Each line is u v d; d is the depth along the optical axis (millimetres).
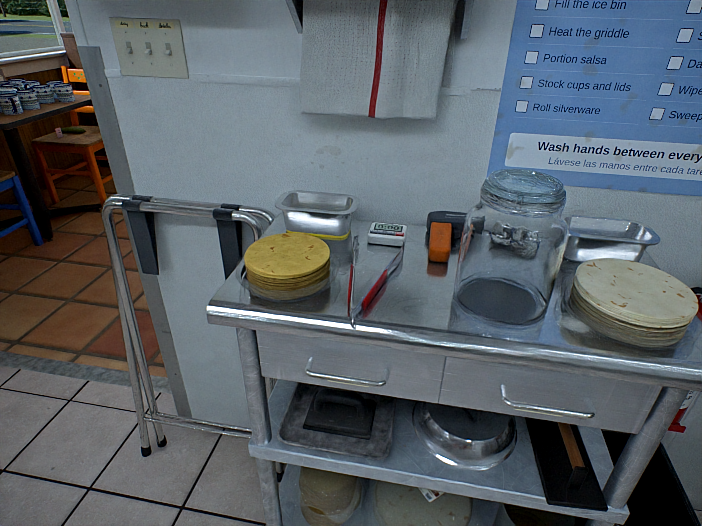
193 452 1487
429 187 991
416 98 854
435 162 960
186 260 1223
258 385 856
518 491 864
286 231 968
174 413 1624
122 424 1578
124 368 1815
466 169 956
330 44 837
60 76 3465
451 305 745
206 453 1485
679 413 1030
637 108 836
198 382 1474
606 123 859
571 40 801
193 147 1047
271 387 1279
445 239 874
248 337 791
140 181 1122
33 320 2067
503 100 872
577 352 655
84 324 2049
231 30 903
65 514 1304
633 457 770
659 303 666
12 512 1305
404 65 831
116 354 1885
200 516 1305
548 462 906
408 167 977
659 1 751
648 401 681
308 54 851
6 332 1992
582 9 776
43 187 3419
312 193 988
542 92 852
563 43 806
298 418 1002
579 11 778
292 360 777
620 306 658
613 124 858
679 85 806
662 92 816
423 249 910
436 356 713
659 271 746
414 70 833
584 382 685
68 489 1369
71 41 3376
